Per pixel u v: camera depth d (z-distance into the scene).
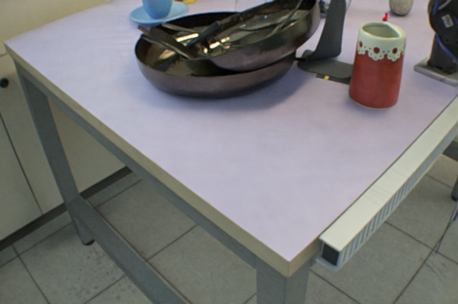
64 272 1.339
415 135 0.600
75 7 1.186
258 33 0.827
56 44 0.926
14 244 1.433
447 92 0.698
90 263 1.372
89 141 1.440
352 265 1.337
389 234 1.431
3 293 1.260
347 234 0.464
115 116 0.666
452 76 0.721
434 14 0.674
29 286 1.288
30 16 1.093
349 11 1.018
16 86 1.153
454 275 1.269
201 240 1.449
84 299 1.256
